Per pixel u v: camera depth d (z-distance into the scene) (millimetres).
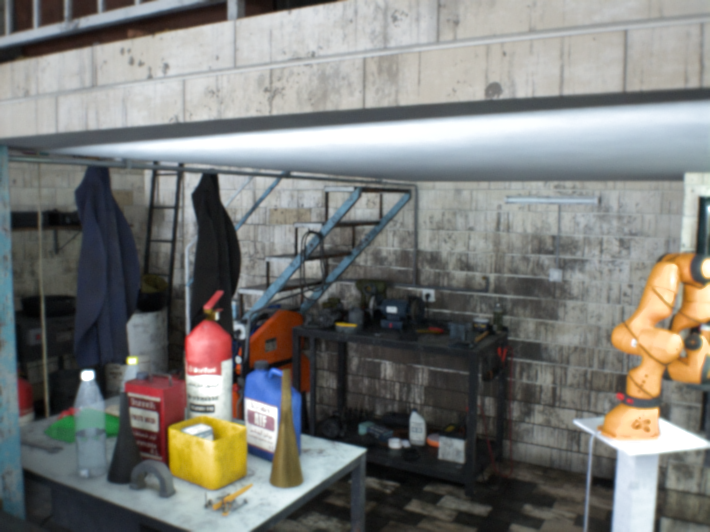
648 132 1294
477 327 4214
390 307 4262
